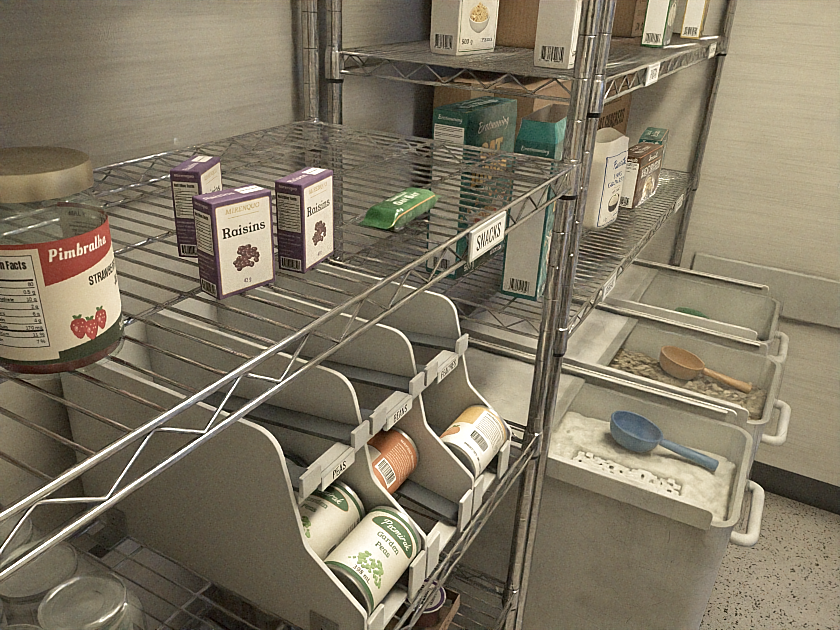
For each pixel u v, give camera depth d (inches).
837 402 83.91
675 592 49.67
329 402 31.68
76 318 15.52
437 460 36.53
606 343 67.54
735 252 83.38
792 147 76.59
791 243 80.09
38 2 28.74
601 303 74.15
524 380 60.66
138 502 33.24
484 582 58.32
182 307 38.21
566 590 54.41
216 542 31.20
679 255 84.84
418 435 36.54
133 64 33.35
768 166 78.40
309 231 21.76
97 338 16.08
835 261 78.57
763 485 92.00
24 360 15.47
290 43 42.49
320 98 46.33
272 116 42.70
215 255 19.41
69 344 15.62
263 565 30.06
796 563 80.76
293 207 21.15
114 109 33.05
